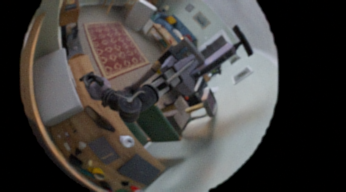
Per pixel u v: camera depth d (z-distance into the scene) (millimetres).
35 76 214
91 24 1792
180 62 510
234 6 779
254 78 632
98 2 2252
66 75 389
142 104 283
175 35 3172
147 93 303
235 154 203
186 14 3277
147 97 294
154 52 2590
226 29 2401
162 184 332
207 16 2726
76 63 617
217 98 1197
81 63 647
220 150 384
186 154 625
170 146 916
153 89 323
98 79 282
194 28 3326
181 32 3571
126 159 475
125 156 487
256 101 393
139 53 2221
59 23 326
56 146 197
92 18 1903
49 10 136
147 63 2206
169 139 662
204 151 513
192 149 646
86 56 701
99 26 1911
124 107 241
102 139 454
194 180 238
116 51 1864
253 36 760
